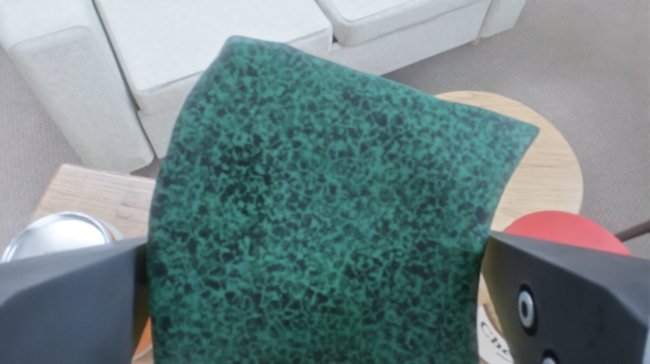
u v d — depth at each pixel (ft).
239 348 0.295
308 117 0.312
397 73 5.774
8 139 5.103
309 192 0.311
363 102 0.315
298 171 0.311
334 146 0.312
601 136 5.415
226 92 0.311
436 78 5.757
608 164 5.228
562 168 2.580
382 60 4.897
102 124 3.764
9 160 4.976
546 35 6.195
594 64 5.969
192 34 3.944
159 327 0.295
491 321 0.962
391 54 4.889
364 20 4.212
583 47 6.111
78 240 0.882
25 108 5.313
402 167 0.310
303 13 4.150
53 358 0.215
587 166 5.205
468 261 0.308
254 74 0.313
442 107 0.316
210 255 0.301
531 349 0.260
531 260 0.258
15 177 4.879
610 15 6.431
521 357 0.274
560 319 0.225
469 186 0.312
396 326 0.304
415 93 0.317
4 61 5.640
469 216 0.311
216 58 0.315
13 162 4.965
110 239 0.892
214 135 0.307
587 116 5.551
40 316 0.206
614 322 0.181
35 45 3.038
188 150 0.305
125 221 1.329
